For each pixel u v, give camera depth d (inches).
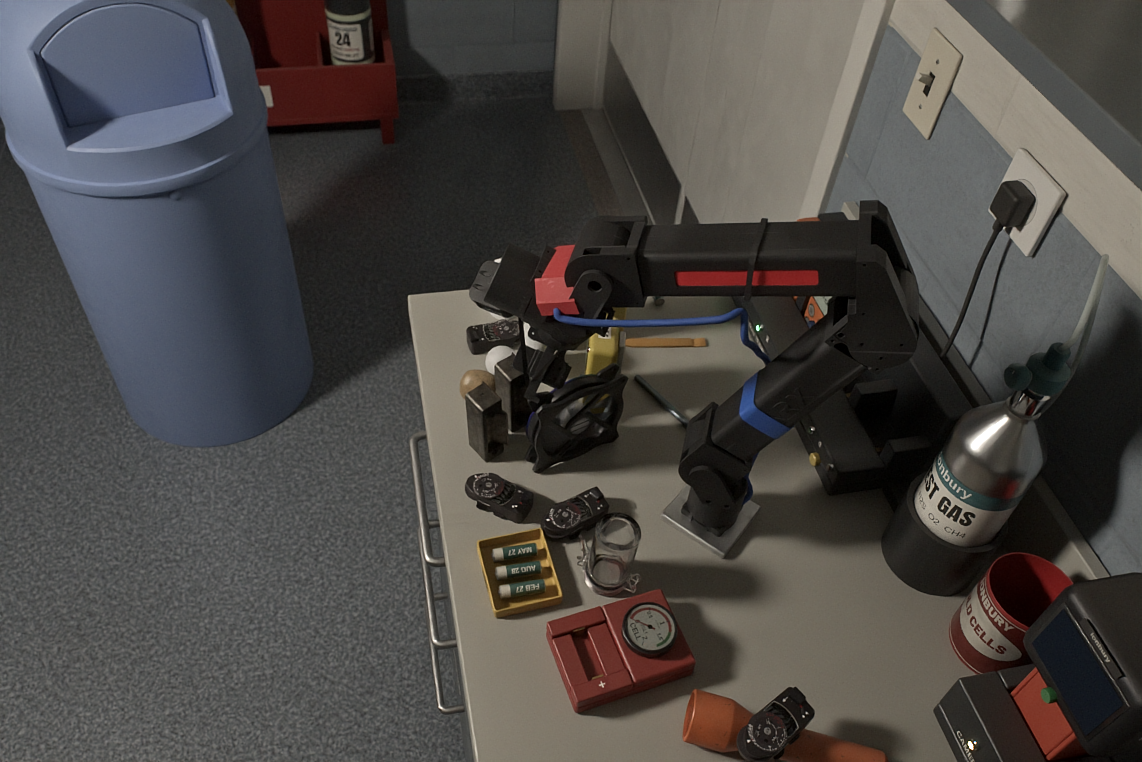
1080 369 37.82
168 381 79.66
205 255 71.56
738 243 31.20
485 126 125.66
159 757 67.45
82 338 94.76
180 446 86.37
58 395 89.55
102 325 76.71
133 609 75.10
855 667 38.19
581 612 37.79
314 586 77.51
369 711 70.70
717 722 34.35
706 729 34.33
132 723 68.97
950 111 44.18
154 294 72.40
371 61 115.41
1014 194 38.57
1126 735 28.99
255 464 85.53
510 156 121.28
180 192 66.94
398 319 99.52
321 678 72.21
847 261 29.84
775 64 75.48
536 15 123.17
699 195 96.11
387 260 105.87
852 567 41.44
